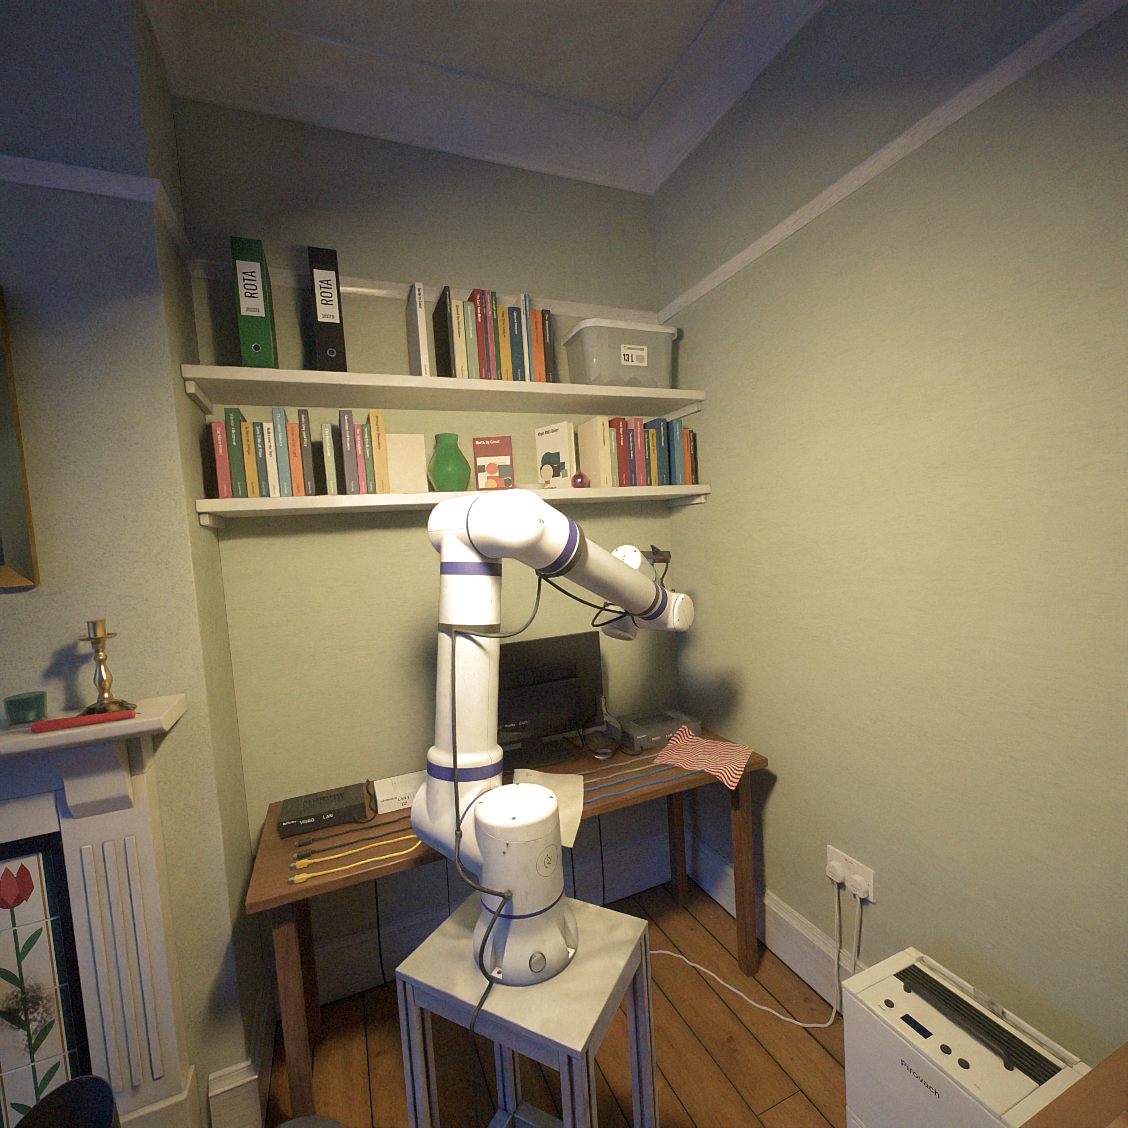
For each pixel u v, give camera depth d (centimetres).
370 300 174.4
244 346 139.7
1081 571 101.0
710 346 189.7
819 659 158.0
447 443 169.3
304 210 166.3
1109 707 99.0
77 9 116.3
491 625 112.0
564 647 183.0
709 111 176.8
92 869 116.0
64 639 119.2
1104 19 91.7
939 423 121.9
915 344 125.3
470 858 100.5
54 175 114.7
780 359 161.8
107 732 106.3
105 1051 118.5
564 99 181.5
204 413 157.3
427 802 111.3
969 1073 93.9
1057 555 104.1
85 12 116.9
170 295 130.7
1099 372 96.3
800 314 153.8
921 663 130.3
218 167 157.4
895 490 132.6
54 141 115.6
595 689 188.1
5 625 115.3
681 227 198.6
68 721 105.4
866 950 151.7
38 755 112.3
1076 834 105.1
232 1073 133.5
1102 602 98.6
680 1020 161.1
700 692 212.1
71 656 119.8
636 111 189.0
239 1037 135.1
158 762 126.6
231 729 154.2
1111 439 95.6
